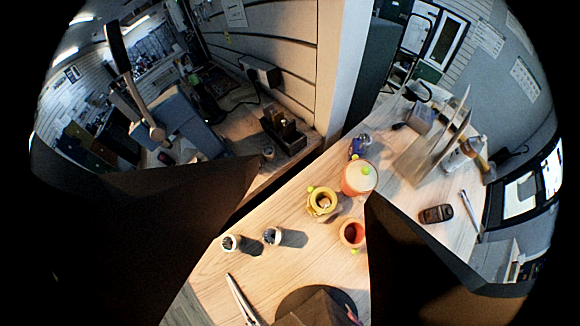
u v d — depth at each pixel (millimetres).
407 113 407
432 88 386
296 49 277
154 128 191
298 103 445
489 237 628
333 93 294
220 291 212
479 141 166
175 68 2354
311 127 478
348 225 248
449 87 1294
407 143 348
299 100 425
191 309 740
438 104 436
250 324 170
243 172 52
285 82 414
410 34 1102
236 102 576
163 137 214
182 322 649
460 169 290
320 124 421
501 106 643
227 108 563
